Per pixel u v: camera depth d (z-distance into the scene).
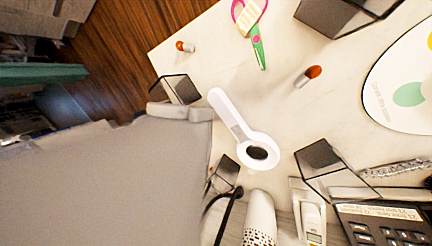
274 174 0.312
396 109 0.160
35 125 4.578
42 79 1.184
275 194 0.348
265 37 0.182
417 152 0.176
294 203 0.239
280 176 0.307
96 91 1.982
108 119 2.344
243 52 0.204
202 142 0.073
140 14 1.007
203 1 0.785
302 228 0.267
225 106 0.224
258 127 0.263
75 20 1.234
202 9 0.809
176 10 0.878
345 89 0.174
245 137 0.241
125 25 1.121
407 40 0.131
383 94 0.159
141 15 1.008
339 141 0.211
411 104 0.153
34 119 4.466
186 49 0.226
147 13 0.978
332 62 0.166
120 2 1.028
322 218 0.227
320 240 0.231
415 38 0.128
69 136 1.709
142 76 1.364
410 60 0.137
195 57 0.243
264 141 0.230
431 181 0.179
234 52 0.209
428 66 0.134
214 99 0.226
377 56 0.147
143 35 1.095
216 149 0.357
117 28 1.176
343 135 0.204
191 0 0.810
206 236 0.372
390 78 0.149
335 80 0.173
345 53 0.157
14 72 0.981
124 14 1.069
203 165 0.055
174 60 0.266
